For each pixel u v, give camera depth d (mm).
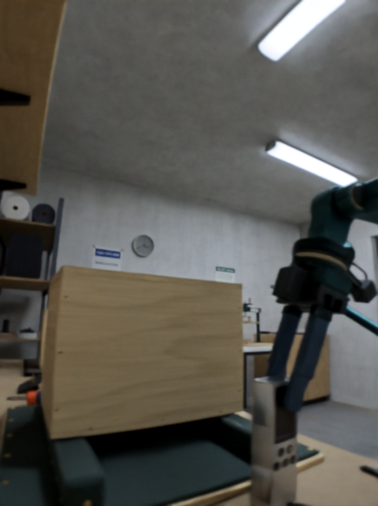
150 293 394
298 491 295
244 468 326
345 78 1700
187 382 400
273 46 1442
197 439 414
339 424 2743
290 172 2948
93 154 2704
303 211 3998
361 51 1483
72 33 1450
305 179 3081
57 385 318
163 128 2310
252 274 3883
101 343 351
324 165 2690
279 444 275
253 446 286
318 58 1574
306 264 316
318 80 1742
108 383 347
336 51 1509
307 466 347
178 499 265
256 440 284
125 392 355
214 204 3749
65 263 2750
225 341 443
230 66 1684
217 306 446
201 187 3353
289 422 290
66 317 336
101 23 1399
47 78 598
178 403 388
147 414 364
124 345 365
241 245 3872
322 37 1430
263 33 1444
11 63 548
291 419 292
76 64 1668
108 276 369
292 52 1551
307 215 4145
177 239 3401
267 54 1496
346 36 1402
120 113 2135
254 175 3039
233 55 1602
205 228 3627
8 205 1759
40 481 273
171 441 405
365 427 2608
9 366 977
